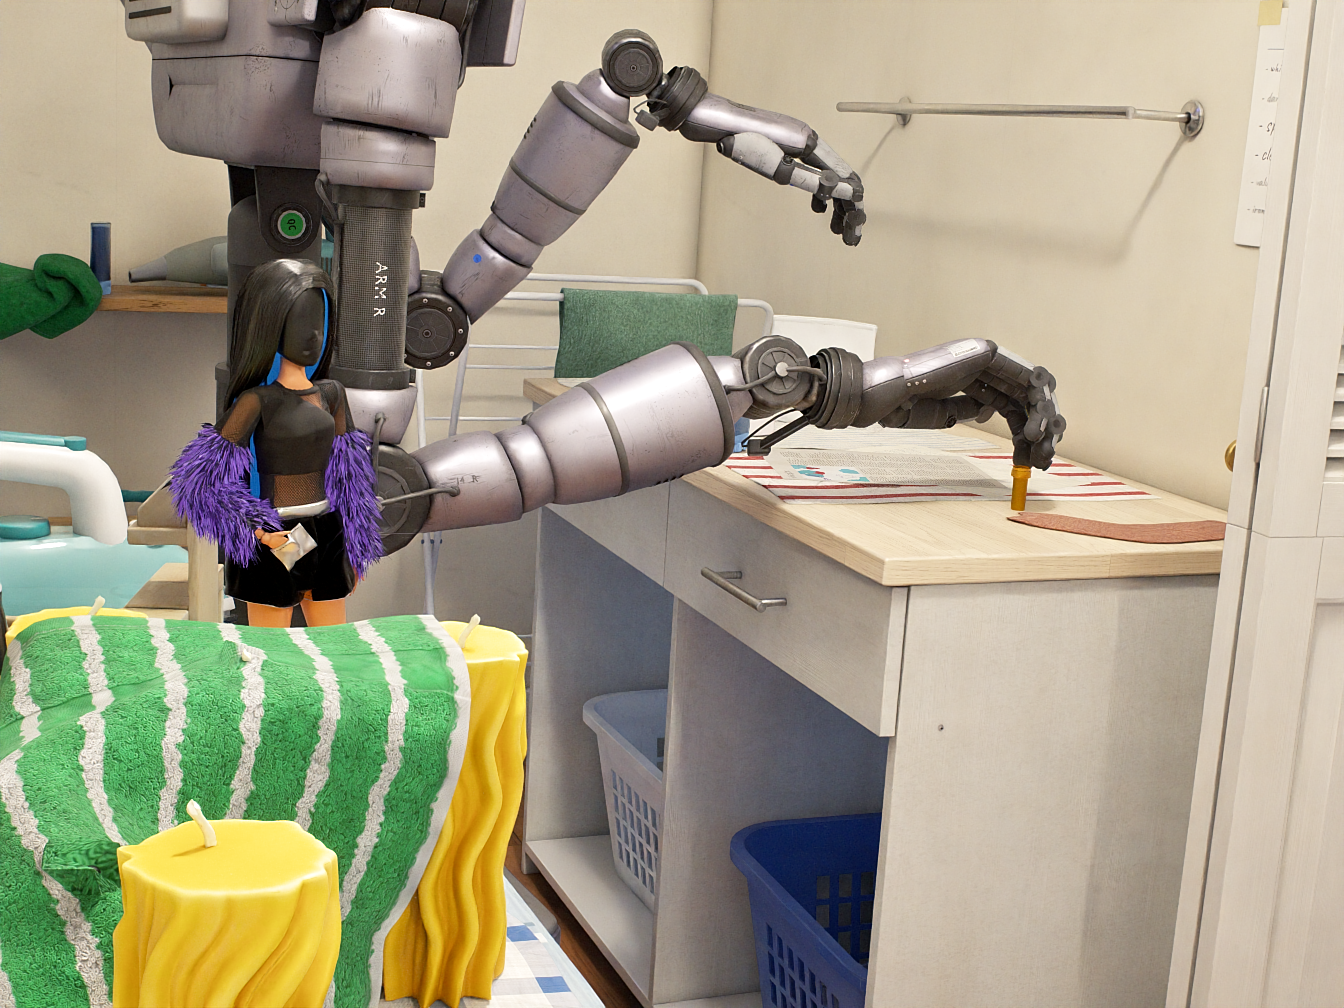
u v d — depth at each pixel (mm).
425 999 753
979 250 2701
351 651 724
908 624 1841
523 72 3514
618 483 1889
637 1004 2662
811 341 2606
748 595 2061
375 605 3624
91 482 1291
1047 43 2525
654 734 3063
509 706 748
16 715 683
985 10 2675
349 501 880
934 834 1906
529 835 3090
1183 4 2245
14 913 579
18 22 3170
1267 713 1713
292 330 831
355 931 695
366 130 1715
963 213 2742
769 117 2481
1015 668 1900
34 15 3177
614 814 2928
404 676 703
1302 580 1694
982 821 1925
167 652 713
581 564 3023
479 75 3485
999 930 1963
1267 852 1747
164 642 721
